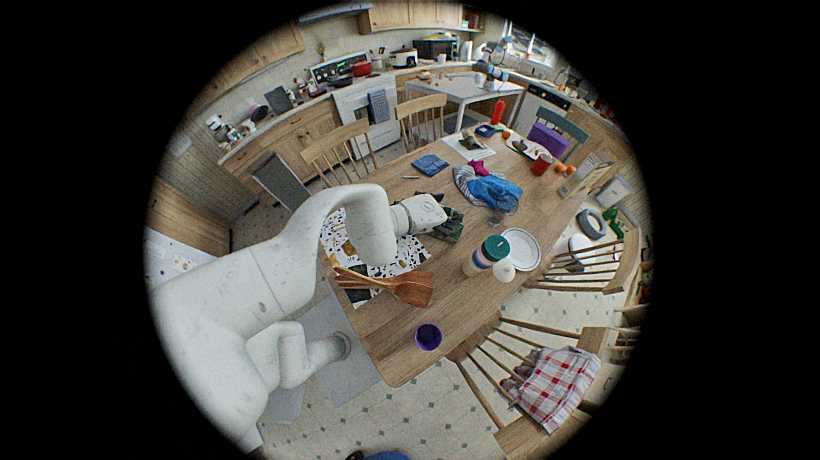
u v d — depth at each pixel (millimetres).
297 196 1363
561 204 569
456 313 457
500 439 214
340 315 607
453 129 1579
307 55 1001
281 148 1305
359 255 249
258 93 1033
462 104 1043
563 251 865
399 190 678
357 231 227
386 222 234
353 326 473
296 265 129
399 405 892
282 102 1006
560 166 615
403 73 1290
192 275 74
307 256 137
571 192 526
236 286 91
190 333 55
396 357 424
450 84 1176
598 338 233
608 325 832
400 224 327
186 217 1026
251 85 925
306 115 1203
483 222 572
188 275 72
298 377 282
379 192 217
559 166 619
